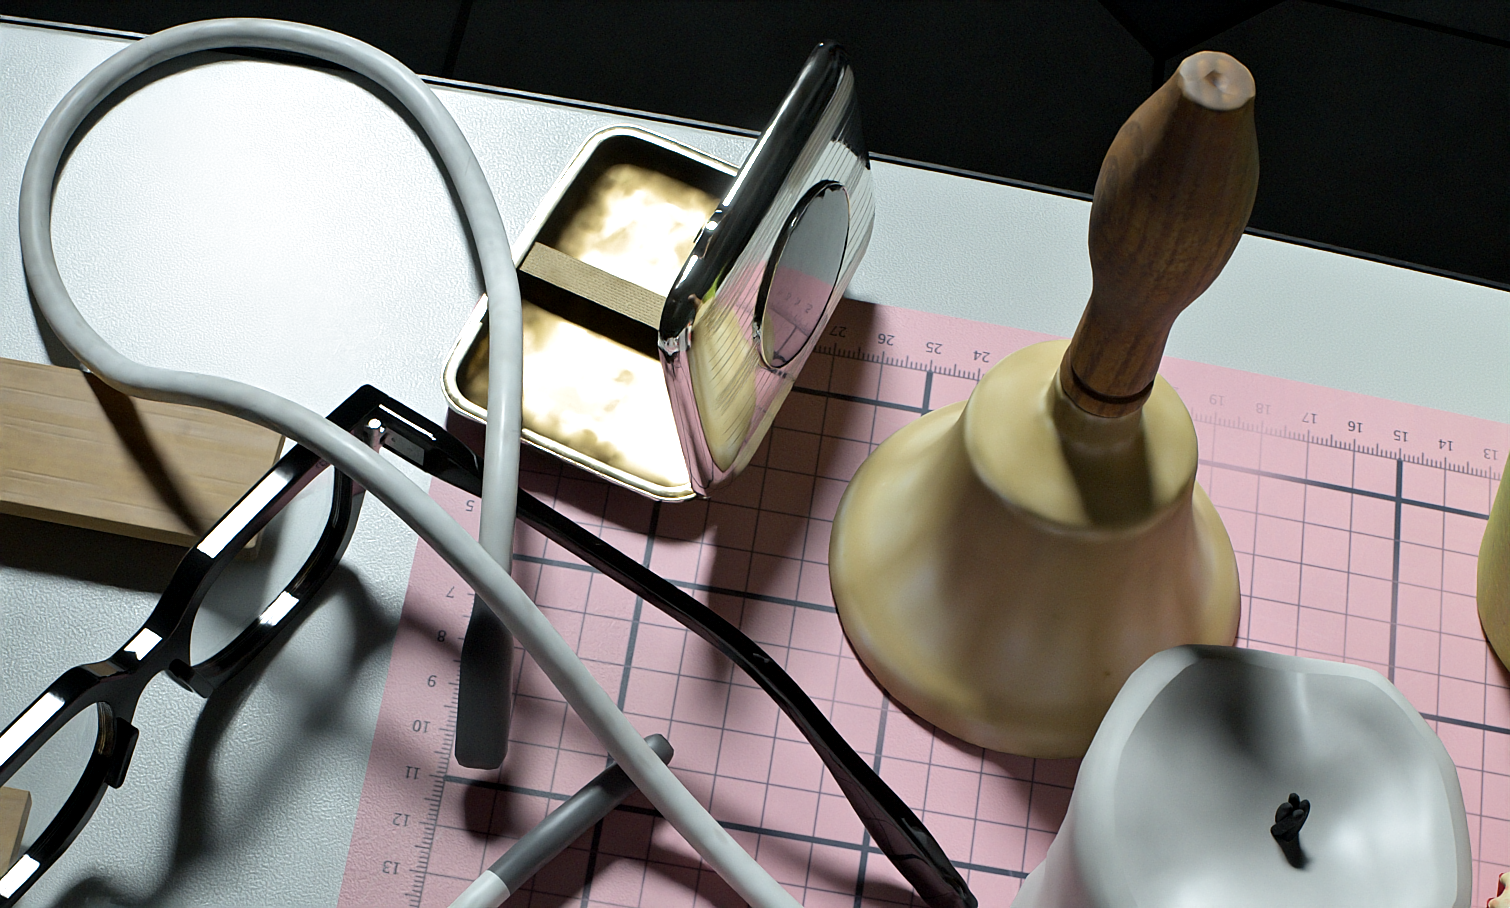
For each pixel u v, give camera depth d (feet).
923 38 5.757
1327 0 5.891
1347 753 1.731
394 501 1.842
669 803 1.890
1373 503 2.068
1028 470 1.839
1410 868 1.691
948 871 1.883
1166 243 1.616
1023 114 5.697
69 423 1.987
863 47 5.736
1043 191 2.174
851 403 2.069
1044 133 5.681
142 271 2.087
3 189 2.109
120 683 1.802
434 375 2.067
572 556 2.005
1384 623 2.029
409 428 1.899
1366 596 2.037
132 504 1.965
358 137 2.146
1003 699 1.946
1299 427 2.089
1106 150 5.676
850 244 2.023
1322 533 2.055
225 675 1.934
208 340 2.067
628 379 2.060
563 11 5.723
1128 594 1.899
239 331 2.071
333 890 1.908
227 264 2.094
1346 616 2.029
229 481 1.977
